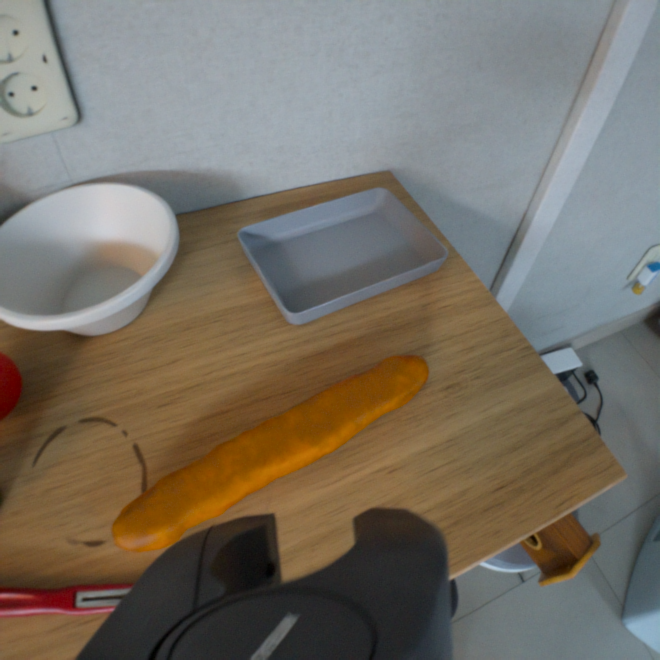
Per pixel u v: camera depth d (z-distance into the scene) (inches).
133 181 16.53
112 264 16.17
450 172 23.25
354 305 16.08
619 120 25.23
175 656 2.88
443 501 12.22
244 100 15.92
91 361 13.97
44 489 11.51
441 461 12.90
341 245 17.73
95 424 12.75
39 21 10.77
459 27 16.82
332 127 18.37
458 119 20.65
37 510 11.16
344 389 12.86
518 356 15.30
